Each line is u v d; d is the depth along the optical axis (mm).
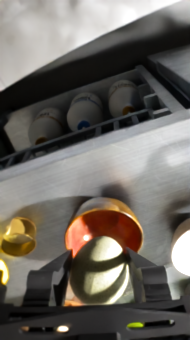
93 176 433
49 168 414
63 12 289
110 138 428
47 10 284
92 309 175
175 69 710
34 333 174
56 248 487
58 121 992
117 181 444
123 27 1101
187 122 417
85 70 1160
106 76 1188
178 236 450
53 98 1075
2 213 435
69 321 173
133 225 455
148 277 220
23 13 281
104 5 293
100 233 471
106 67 1169
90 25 301
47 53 307
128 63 1177
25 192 425
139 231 430
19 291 524
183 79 619
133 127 441
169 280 576
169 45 1168
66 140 704
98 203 397
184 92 656
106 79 1077
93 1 289
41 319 169
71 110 946
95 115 956
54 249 488
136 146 421
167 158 440
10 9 276
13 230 419
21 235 462
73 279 269
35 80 1140
